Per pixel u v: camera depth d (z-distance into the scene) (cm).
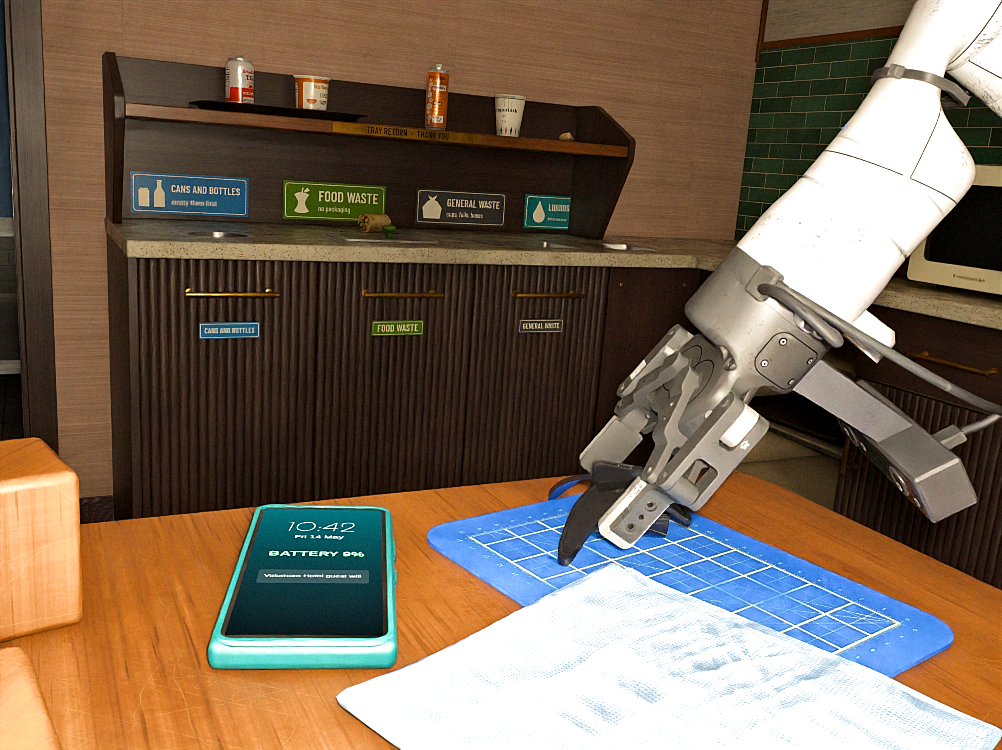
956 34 43.9
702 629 43.2
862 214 46.1
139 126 236.9
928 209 46.1
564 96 290.8
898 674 41.8
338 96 257.5
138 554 48.4
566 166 294.4
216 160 247.2
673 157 314.3
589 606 44.3
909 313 198.7
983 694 40.6
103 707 35.2
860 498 212.6
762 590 48.8
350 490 227.3
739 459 46.2
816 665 40.6
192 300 200.0
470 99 274.9
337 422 221.6
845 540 57.4
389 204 271.3
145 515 206.4
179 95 239.4
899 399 201.9
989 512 183.8
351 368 220.0
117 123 207.3
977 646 45.0
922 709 38.4
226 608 40.4
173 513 209.1
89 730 33.8
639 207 312.9
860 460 212.3
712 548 53.9
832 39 289.1
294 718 35.4
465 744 33.1
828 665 40.9
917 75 44.6
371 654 38.5
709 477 46.9
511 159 285.3
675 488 46.4
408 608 44.7
